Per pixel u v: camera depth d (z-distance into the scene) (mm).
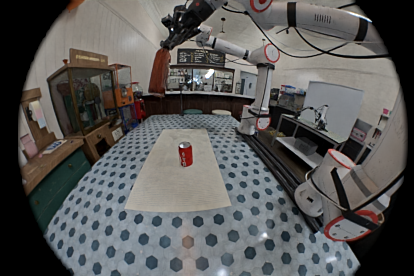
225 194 337
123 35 778
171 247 164
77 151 310
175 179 379
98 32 383
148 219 218
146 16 1055
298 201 250
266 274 100
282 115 1818
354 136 837
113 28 546
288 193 316
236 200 315
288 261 113
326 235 80
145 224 202
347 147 965
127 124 1066
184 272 113
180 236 195
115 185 285
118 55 858
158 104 1856
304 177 1289
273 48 379
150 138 658
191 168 446
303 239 154
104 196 227
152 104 1831
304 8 77
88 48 371
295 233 179
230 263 139
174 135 726
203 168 453
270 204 291
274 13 133
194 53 3064
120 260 88
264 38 2230
